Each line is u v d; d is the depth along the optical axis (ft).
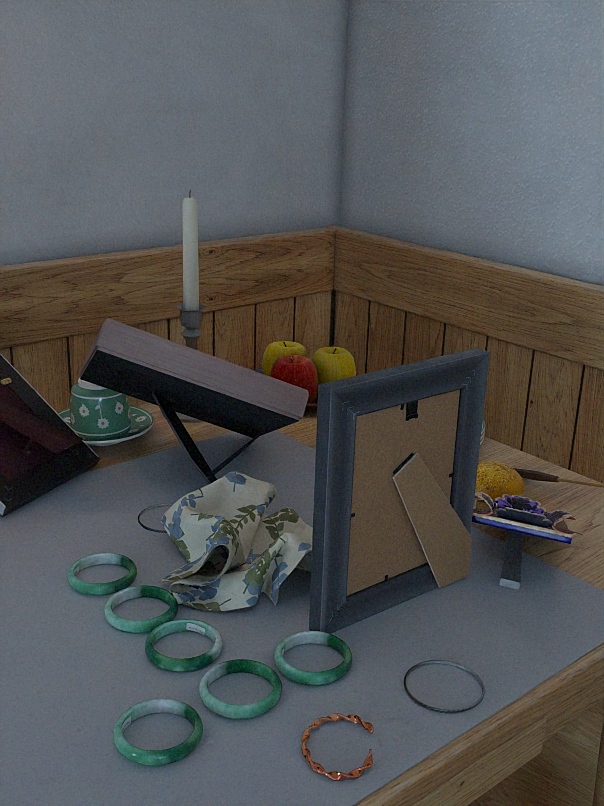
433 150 6.272
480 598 3.062
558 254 5.695
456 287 6.082
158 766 2.298
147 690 2.568
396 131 6.488
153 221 6.060
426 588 3.078
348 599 2.850
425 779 2.326
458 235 6.259
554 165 5.589
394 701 2.559
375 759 2.346
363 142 6.750
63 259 5.573
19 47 5.181
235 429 4.175
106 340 3.445
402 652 2.770
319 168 6.847
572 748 4.538
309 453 4.124
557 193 5.613
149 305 5.968
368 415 2.680
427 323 6.379
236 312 6.482
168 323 6.130
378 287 6.631
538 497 3.798
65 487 3.728
